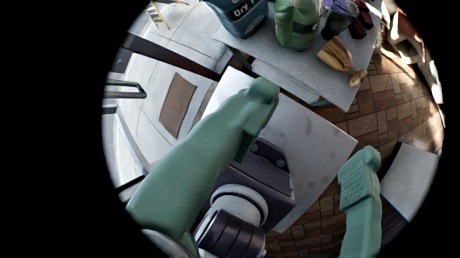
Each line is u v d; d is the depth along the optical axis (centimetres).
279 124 45.6
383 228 117.4
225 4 22.3
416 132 103.0
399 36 71.9
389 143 108.6
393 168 94.5
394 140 107.8
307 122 44.9
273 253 132.5
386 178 97.1
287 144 46.0
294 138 45.7
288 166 43.7
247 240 10.5
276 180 31.4
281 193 27.4
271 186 27.7
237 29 35.1
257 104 6.6
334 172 45.6
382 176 104.8
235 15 27.8
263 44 43.5
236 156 6.0
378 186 5.9
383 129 108.3
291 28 28.6
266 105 7.0
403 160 84.9
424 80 93.7
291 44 38.4
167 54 39.6
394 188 77.8
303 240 126.0
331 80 42.9
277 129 45.8
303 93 96.6
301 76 43.6
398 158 93.9
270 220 26.0
